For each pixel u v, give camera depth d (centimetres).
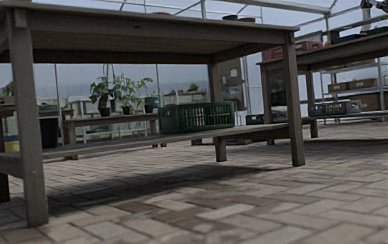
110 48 224.9
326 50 324.4
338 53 315.7
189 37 183.6
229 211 135.0
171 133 238.8
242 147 388.6
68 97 788.7
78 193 203.4
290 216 121.3
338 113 356.2
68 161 419.2
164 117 243.6
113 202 170.7
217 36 193.7
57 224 140.3
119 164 335.2
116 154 454.9
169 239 109.7
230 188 176.4
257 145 394.8
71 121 429.6
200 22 183.7
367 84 634.2
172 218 133.3
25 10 140.1
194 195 168.2
